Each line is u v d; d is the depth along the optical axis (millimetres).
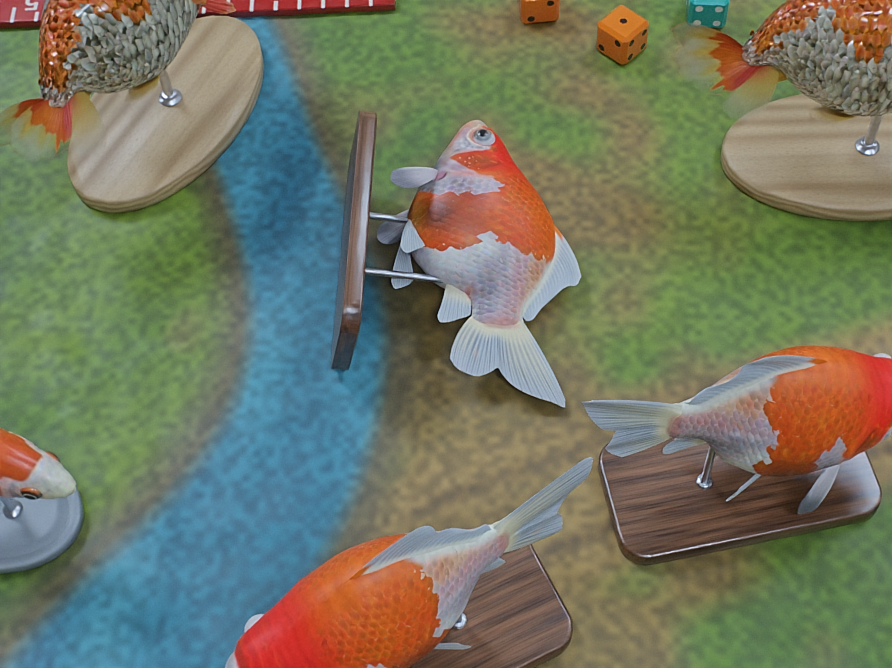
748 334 479
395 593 355
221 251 503
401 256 483
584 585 429
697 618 423
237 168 524
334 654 357
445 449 456
